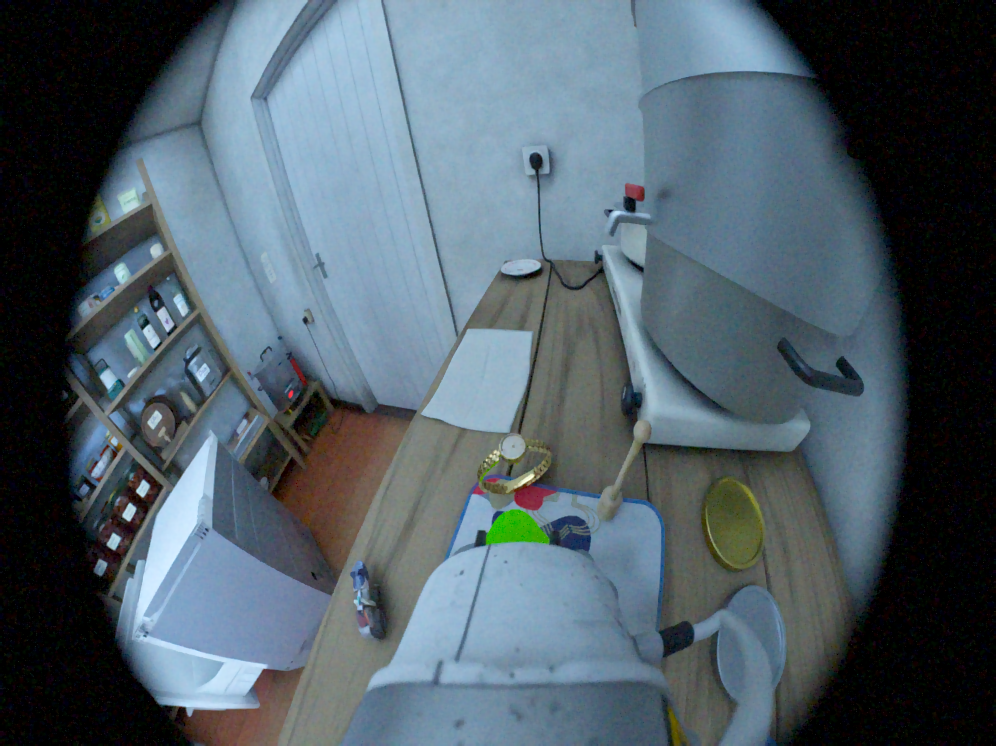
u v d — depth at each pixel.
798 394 0.080
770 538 0.103
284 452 1.448
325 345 1.400
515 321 0.436
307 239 0.973
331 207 0.826
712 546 0.129
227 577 0.336
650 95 0.089
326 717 0.087
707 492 0.162
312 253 1.029
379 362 1.437
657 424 0.189
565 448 0.251
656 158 0.120
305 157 0.654
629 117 0.340
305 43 0.279
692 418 0.170
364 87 0.454
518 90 0.388
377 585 0.180
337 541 1.065
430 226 0.729
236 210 0.815
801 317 0.057
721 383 0.134
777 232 0.053
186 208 0.502
